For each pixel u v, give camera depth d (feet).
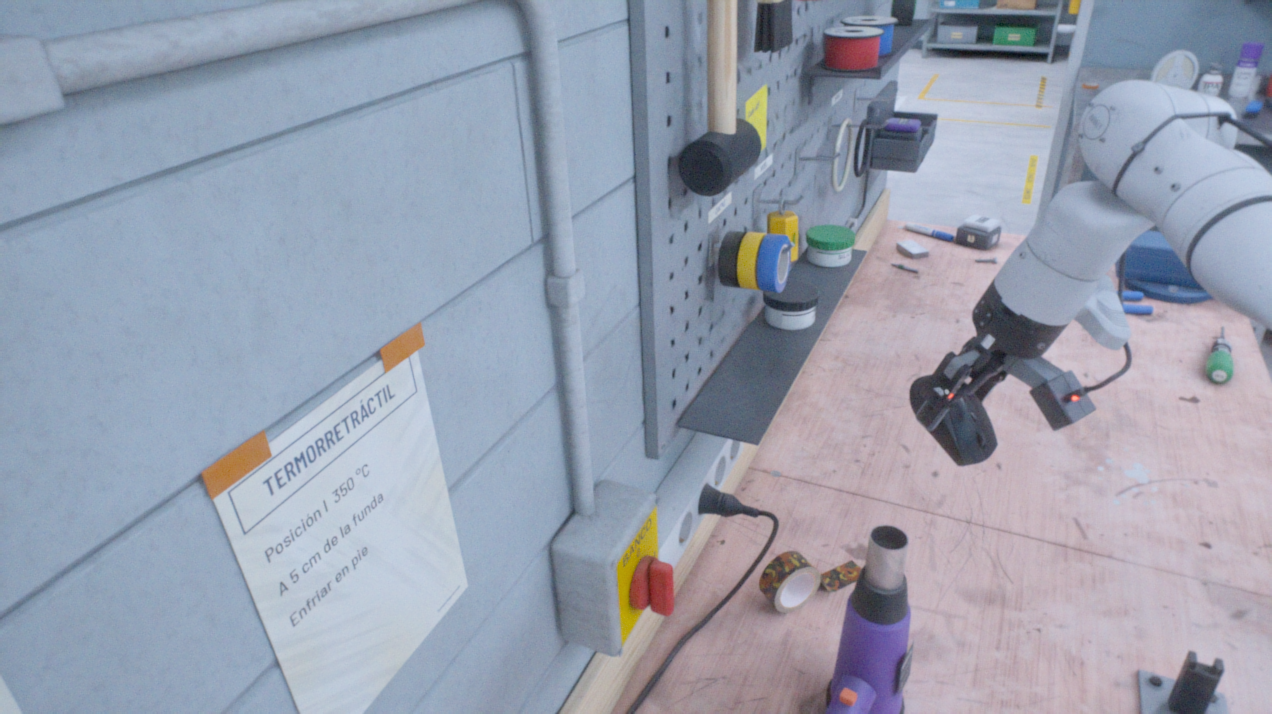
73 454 1.048
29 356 0.979
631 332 2.594
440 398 1.739
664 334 2.710
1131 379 4.599
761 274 2.842
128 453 1.116
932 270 5.945
